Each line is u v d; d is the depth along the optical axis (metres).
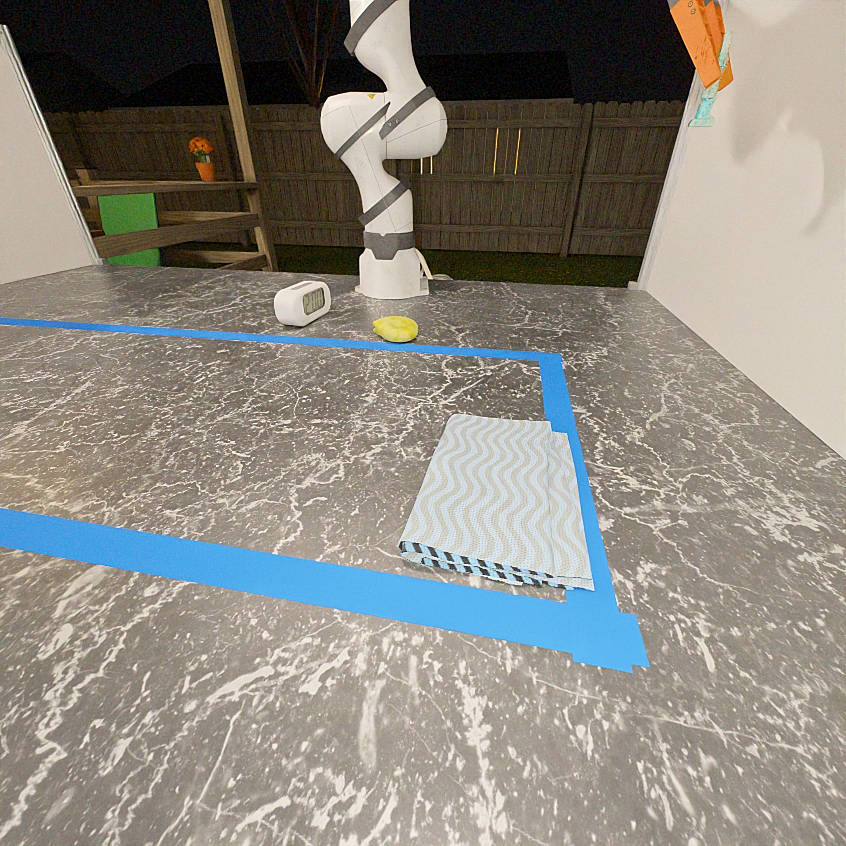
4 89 1.006
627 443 0.435
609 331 0.749
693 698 0.222
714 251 0.704
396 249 0.886
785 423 0.472
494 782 0.191
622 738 0.206
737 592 0.279
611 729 0.210
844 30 0.466
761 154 0.599
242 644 0.247
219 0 2.335
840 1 0.477
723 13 0.749
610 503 0.355
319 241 6.357
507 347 0.676
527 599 0.274
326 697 0.222
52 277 1.110
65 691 0.224
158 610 0.266
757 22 0.643
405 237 0.884
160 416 0.478
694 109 0.825
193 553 0.305
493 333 0.736
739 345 0.606
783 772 0.195
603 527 0.331
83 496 0.359
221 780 0.191
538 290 1.014
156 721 0.212
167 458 0.407
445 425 0.464
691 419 0.479
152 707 0.217
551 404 0.507
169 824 0.178
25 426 0.457
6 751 0.200
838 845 0.174
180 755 0.199
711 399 0.522
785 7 0.577
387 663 0.238
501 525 0.320
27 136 1.064
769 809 0.184
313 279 1.106
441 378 0.571
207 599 0.273
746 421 0.475
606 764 0.197
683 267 0.818
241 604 0.270
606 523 0.334
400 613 0.264
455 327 0.764
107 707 0.217
